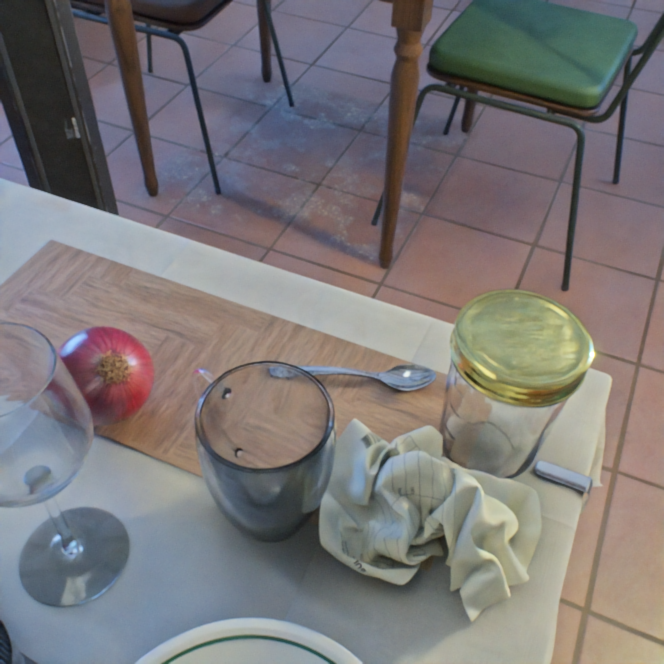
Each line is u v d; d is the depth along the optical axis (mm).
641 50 1763
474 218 1982
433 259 1869
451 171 2123
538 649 479
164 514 536
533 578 510
